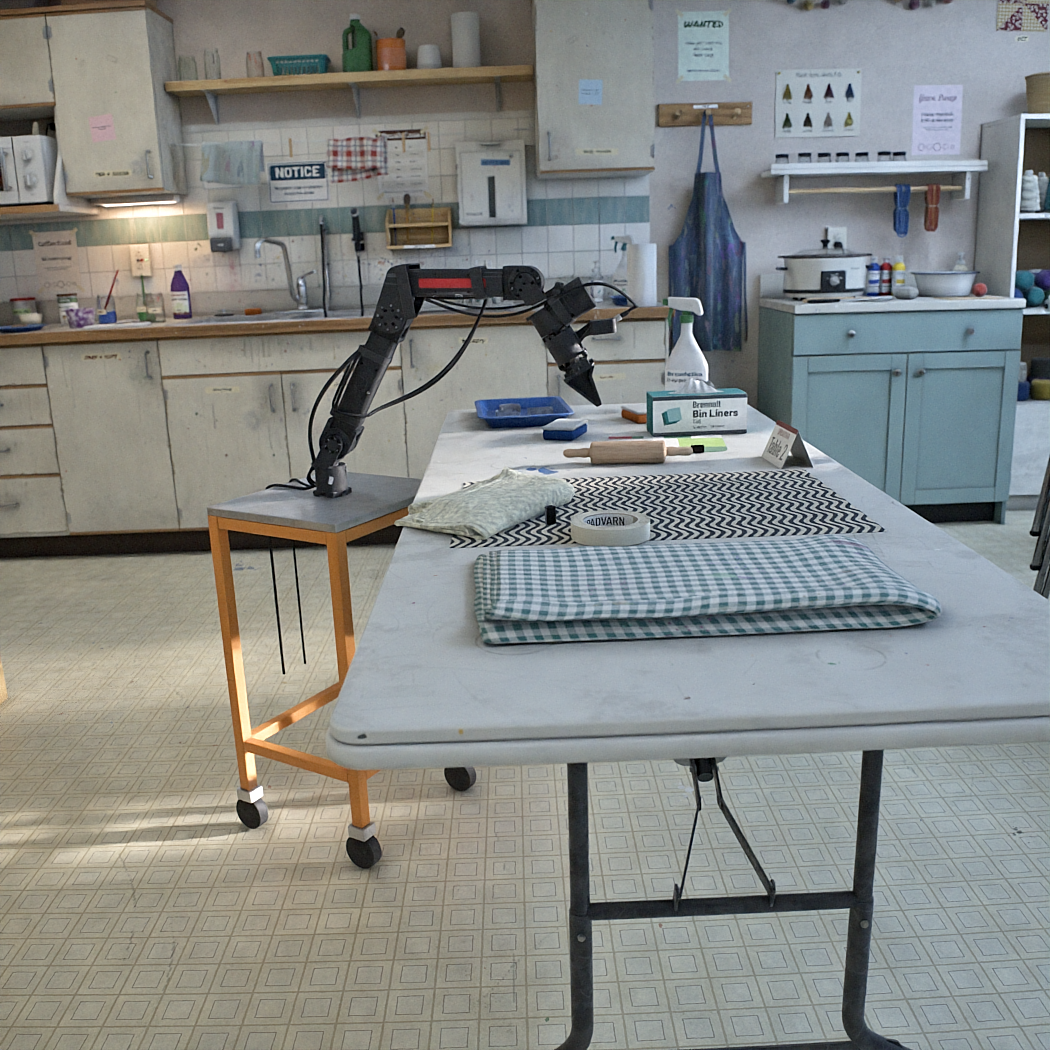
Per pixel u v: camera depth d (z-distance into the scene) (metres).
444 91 4.160
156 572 3.862
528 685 0.945
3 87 3.827
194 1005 1.578
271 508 1.884
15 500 3.978
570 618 1.034
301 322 3.786
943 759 2.253
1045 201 4.036
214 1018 1.549
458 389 3.884
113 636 3.203
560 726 0.872
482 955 1.679
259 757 2.387
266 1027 1.529
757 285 4.372
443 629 1.095
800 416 3.944
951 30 4.110
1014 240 3.981
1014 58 4.138
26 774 2.332
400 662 1.010
